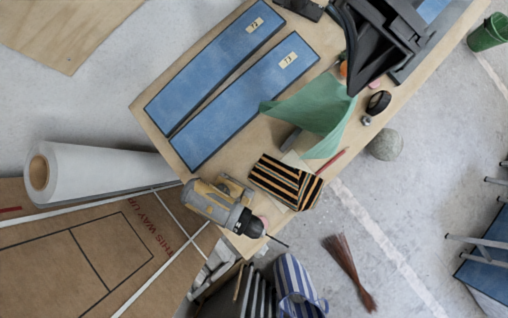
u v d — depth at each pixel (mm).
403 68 477
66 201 366
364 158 1285
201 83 525
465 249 1225
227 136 513
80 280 330
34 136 348
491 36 1122
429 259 1226
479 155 1276
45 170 333
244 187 489
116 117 540
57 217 373
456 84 1320
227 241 1254
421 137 1292
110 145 611
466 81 1321
